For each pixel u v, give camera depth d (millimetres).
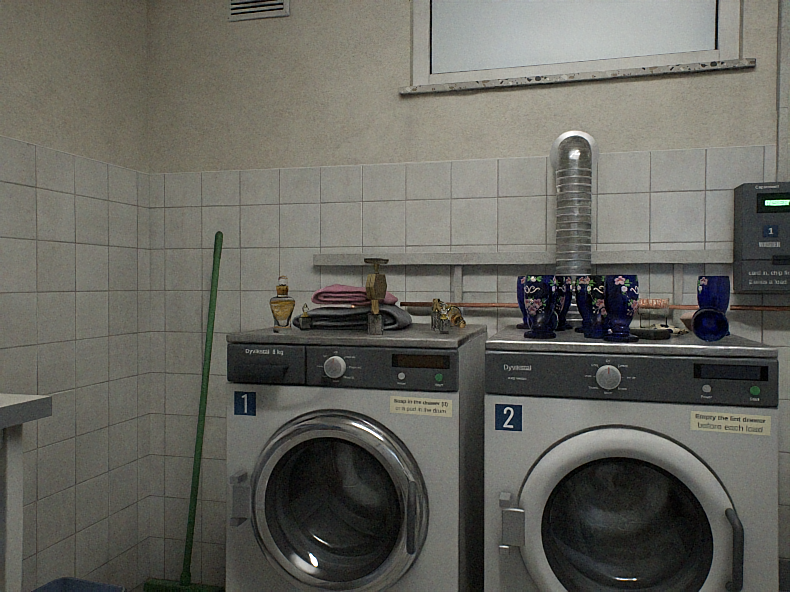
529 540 1436
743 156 1931
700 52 2000
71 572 2077
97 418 2180
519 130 2099
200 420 2238
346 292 1851
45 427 1966
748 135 1933
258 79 2328
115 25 2271
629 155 2010
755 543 1367
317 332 1720
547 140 2078
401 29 2194
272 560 1593
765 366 1353
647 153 1997
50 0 1992
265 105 2323
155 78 2433
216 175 2367
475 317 2135
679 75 1978
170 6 2413
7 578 1128
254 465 1623
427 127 2175
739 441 1372
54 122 2004
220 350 2372
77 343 2089
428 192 2170
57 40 2017
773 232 1814
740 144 1939
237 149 2352
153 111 2437
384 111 2212
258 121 2330
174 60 2412
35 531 1936
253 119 2335
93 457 2163
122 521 2307
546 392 1465
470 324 2061
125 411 2315
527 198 2089
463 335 1631
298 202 2288
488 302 2124
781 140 1881
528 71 2129
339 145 2254
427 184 2170
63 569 2044
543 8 2140
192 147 2398
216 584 2386
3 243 1819
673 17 2042
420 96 2180
